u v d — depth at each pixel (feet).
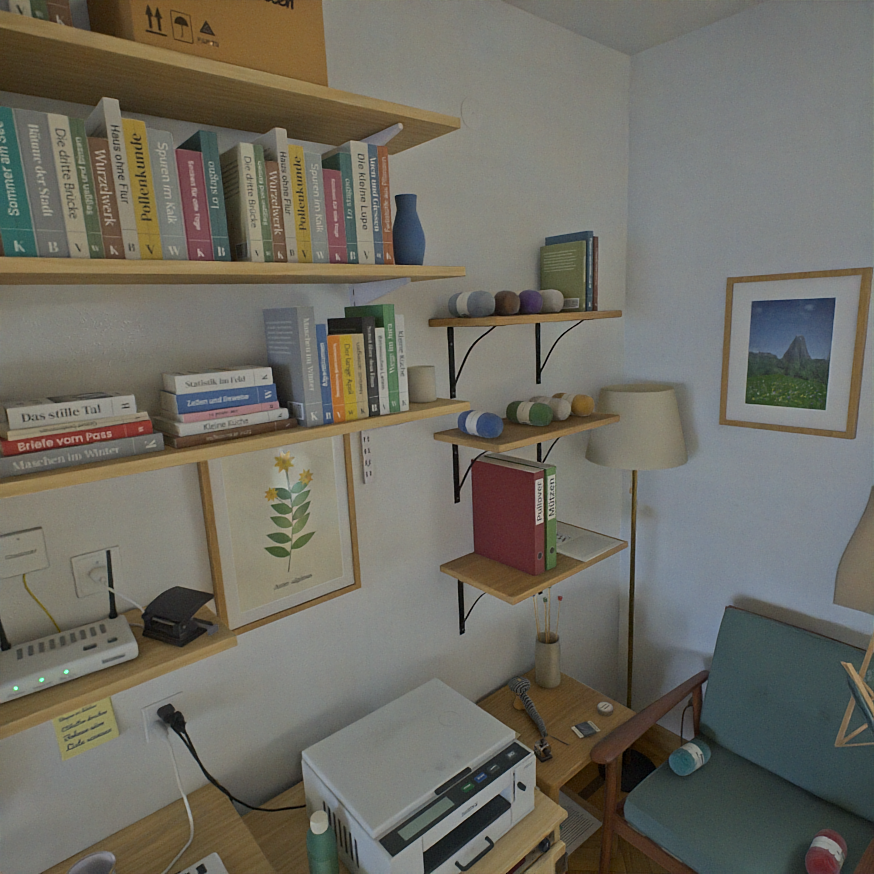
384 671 5.692
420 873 3.876
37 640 3.497
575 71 6.355
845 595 5.961
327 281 4.428
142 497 4.065
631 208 7.240
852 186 5.518
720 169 6.380
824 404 5.932
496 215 5.876
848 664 4.024
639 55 6.851
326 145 4.610
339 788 4.169
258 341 4.457
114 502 3.955
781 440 6.362
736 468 6.782
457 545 6.117
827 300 5.764
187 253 3.281
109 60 2.959
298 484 4.755
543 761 5.612
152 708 4.270
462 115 5.428
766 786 5.801
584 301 5.919
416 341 5.430
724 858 4.984
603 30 6.254
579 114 6.487
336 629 5.263
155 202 3.145
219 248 3.389
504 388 6.272
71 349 3.683
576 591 7.640
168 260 3.153
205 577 4.426
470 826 4.249
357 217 3.941
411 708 4.980
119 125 2.991
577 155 6.553
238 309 4.328
